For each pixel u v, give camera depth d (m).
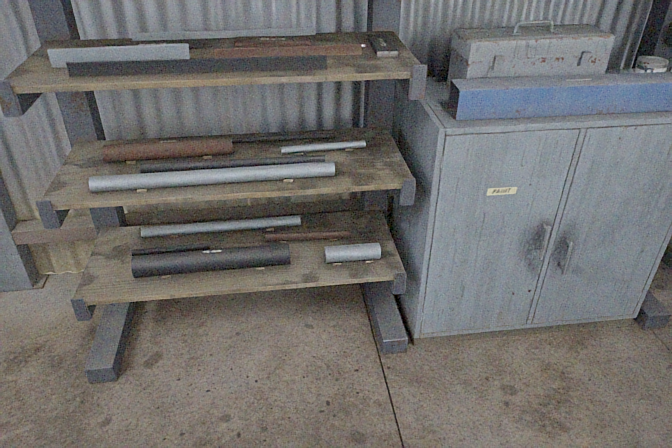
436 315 2.071
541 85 1.662
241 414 1.890
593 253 1.999
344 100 2.249
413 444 1.797
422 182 1.850
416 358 2.107
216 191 1.672
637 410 1.915
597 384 2.008
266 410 1.905
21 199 2.307
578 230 1.927
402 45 1.737
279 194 1.682
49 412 1.894
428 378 2.026
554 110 1.700
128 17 1.956
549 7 2.147
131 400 1.937
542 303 2.111
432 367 2.070
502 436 1.824
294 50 1.622
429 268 1.934
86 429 1.839
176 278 1.914
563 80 1.701
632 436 1.828
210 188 1.687
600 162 1.777
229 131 2.252
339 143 1.904
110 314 2.188
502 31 1.805
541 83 1.677
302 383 2.004
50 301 2.369
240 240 2.107
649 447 1.794
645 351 2.145
